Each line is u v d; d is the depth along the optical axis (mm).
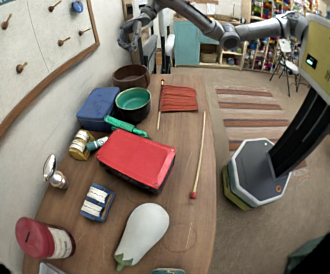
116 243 176
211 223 194
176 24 1951
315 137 296
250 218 569
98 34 558
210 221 199
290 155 474
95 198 222
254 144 824
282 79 1903
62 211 224
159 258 145
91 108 425
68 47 373
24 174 220
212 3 1874
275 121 1216
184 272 97
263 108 1417
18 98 218
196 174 292
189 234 184
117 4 682
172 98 532
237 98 1634
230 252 400
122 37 443
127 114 421
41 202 230
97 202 221
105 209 228
